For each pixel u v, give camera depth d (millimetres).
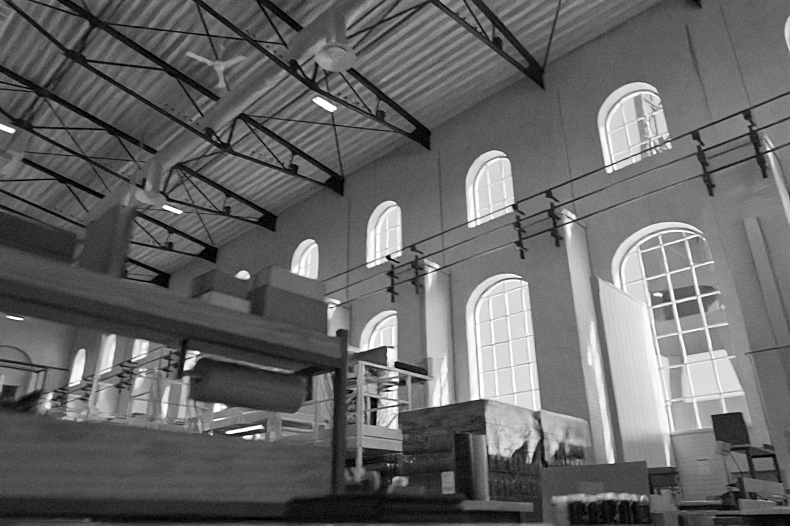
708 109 12031
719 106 11829
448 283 15469
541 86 15102
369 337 17520
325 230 20134
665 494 9863
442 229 16288
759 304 9466
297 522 1376
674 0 13311
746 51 11833
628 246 12645
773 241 9589
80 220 22090
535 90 15404
